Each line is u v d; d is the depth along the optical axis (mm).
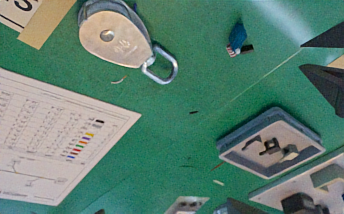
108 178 666
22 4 349
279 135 591
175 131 562
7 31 374
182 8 374
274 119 521
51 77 435
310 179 737
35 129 515
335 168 680
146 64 408
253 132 543
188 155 628
